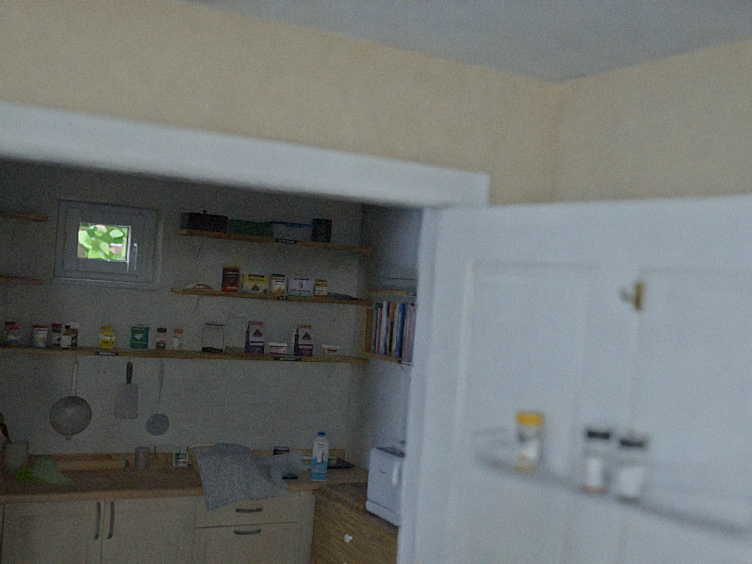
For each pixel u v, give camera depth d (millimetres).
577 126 1999
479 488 1768
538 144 2042
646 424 1468
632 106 1853
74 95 1564
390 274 4575
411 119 1884
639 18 1551
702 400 1387
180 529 3988
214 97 1683
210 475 4038
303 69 1765
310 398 4787
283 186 1772
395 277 4528
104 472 4144
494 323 1763
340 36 1800
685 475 1403
